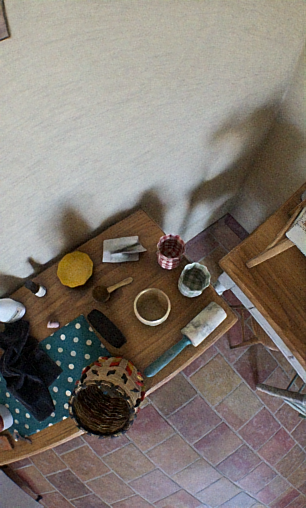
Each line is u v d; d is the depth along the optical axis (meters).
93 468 0.768
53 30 0.136
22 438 0.313
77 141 0.326
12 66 0.148
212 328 0.427
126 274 0.523
